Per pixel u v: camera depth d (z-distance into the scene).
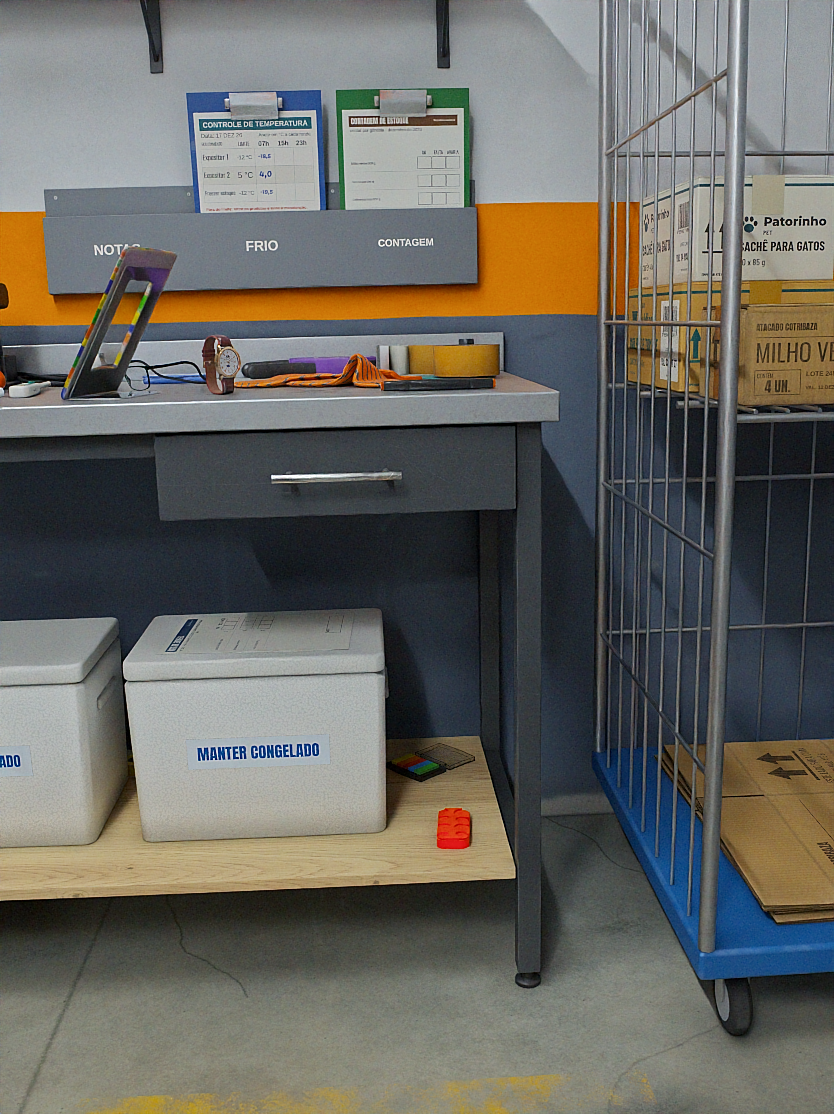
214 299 1.962
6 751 1.661
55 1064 1.492
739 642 2.156
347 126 1.871
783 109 1.891
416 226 1.929
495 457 1.453
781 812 1.792
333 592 2.090
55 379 1.881
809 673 2.178
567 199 1.957
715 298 1.584
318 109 1.860
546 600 2.116
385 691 1.755
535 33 1.894
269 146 1.875
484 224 1.959
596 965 1.700
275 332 1.980
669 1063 1.468
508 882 1.961
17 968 1.723
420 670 2.133
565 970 1.689
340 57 1.885
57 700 1.647
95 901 1.924
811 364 1.351
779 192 1.567
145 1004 1.625
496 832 1.721
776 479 2.033
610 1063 1.472
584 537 2.093
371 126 1.874
